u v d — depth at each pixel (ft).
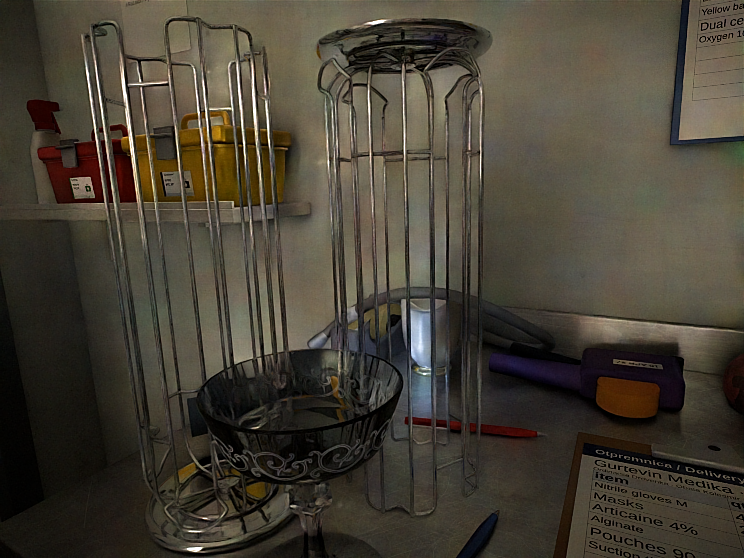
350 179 2.873
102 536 1.203
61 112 4.196
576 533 1.138
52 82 4.178
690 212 2.064
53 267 4.386
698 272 2.091
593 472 1.368
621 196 2.182
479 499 1.293
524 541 1.138
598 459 1.430
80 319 4.627
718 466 1.353
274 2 2.903
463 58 1.127
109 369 4.597
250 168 2.693
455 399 1.885
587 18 2.117
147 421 1.125
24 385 4.252
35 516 1.286
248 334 3.559
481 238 1.192
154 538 1.175
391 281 2.866
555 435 1.598
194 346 3.897
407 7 2.506
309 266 3.153
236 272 3.499
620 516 1.189
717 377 2.002
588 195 2.249
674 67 1.997
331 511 1.266
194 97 3.377
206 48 3.238
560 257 2.363
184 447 1.604
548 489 1.324
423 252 2.726
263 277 3.375
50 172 3.377
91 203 3.094
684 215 2.077
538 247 2.406
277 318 3.383
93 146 3.034
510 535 1.159
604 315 2.313
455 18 2.396
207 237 3.580
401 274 2.823
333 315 3.131
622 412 1.659
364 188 2.837
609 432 1.605
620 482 1.320
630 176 2.150
